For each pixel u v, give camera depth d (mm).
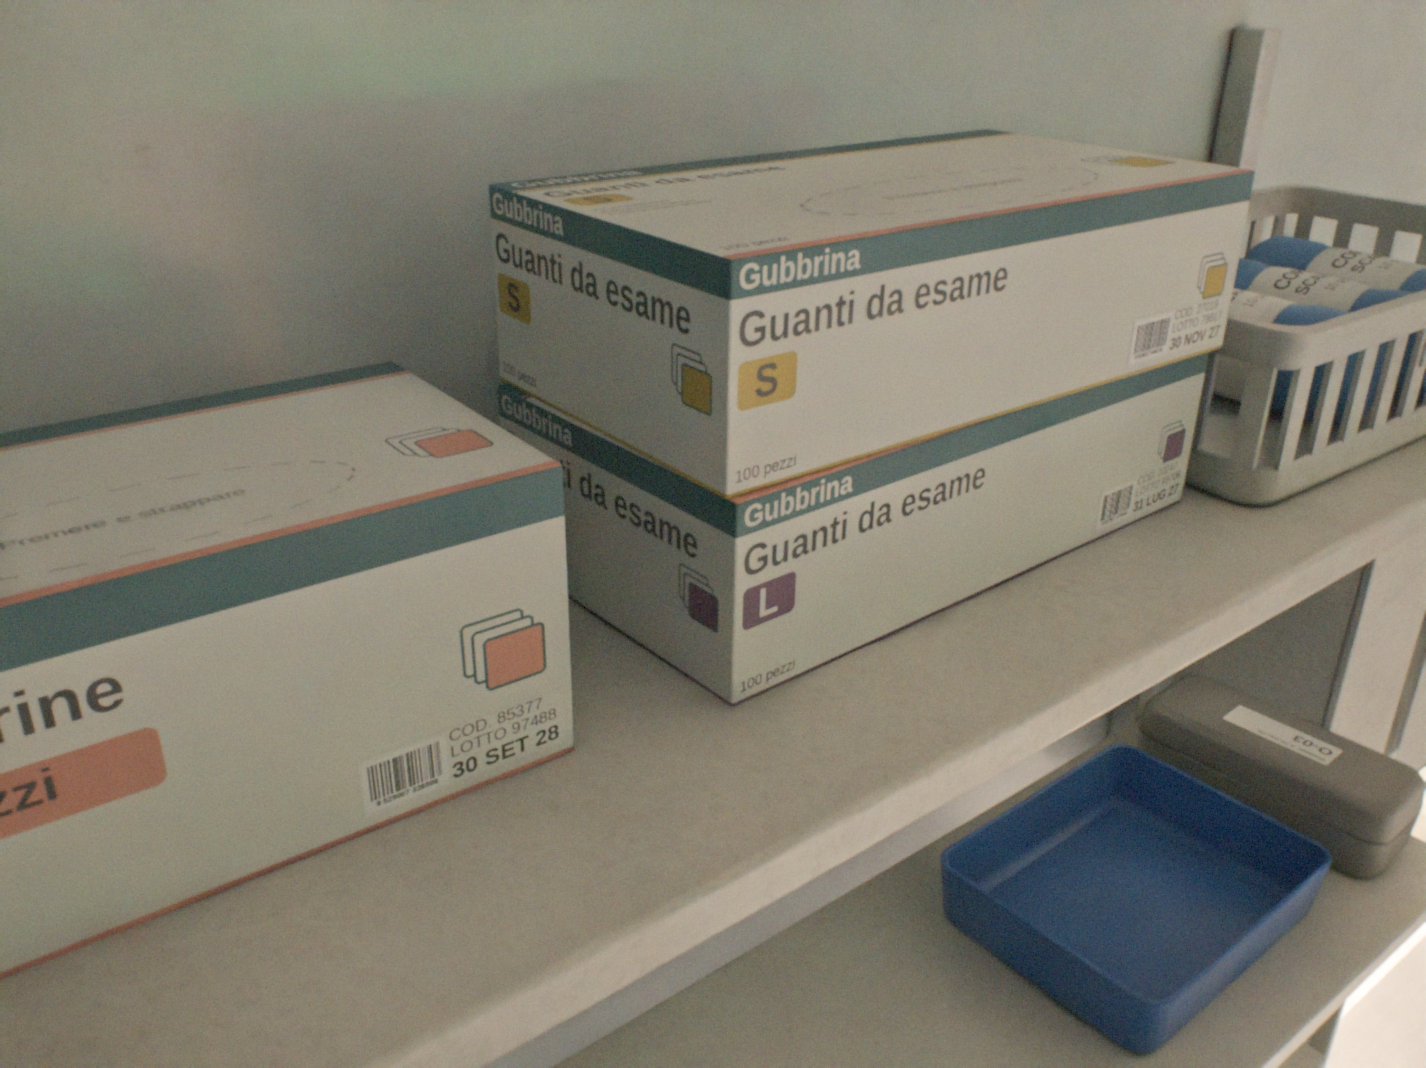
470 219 474
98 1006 263
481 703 321
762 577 356
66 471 301
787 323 331
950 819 858
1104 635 409
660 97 509
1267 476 493
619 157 507
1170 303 442
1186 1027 671
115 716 263
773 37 535
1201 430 506
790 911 773
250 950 278
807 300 333
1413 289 636
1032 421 418
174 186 404
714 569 355
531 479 306
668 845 311
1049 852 792
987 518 420
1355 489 522
